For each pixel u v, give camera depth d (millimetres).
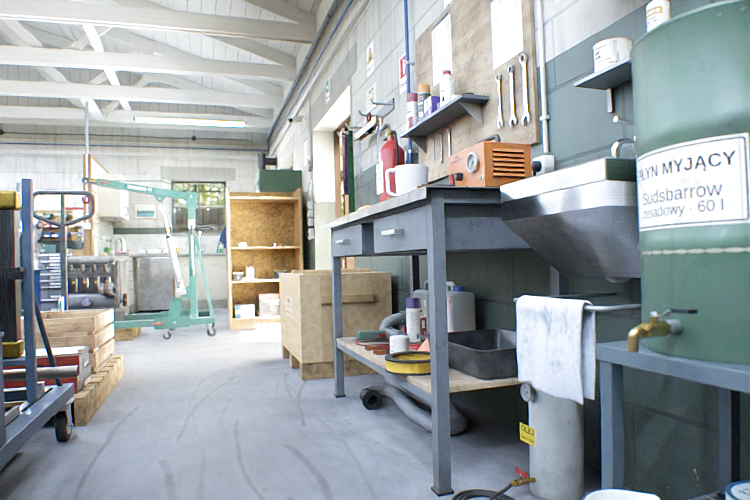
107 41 7539
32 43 5589
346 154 3980
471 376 1659
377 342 2431
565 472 1390
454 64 2398
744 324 761
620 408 981
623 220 1075
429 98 2425
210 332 4992
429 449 1847
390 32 3246
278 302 5708
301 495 1497
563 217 1196
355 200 4077
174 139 8629
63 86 6702
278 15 5310
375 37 3525
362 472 1657
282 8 5312
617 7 1463
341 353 2619
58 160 8058
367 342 2439
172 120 7139
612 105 1488
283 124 7558
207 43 6793
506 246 1602
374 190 3620
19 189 7444
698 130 802
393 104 3206
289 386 2877
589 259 1263
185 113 8317
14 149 7857
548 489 1403
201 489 1546
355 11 3823
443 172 2539
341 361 2618
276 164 8231
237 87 8142
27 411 1644
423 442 1922
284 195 6069
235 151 8949
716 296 786
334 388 2806
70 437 2037
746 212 758
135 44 7018
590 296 1475
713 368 764
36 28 7654
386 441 1945
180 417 2310
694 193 810
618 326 1500
